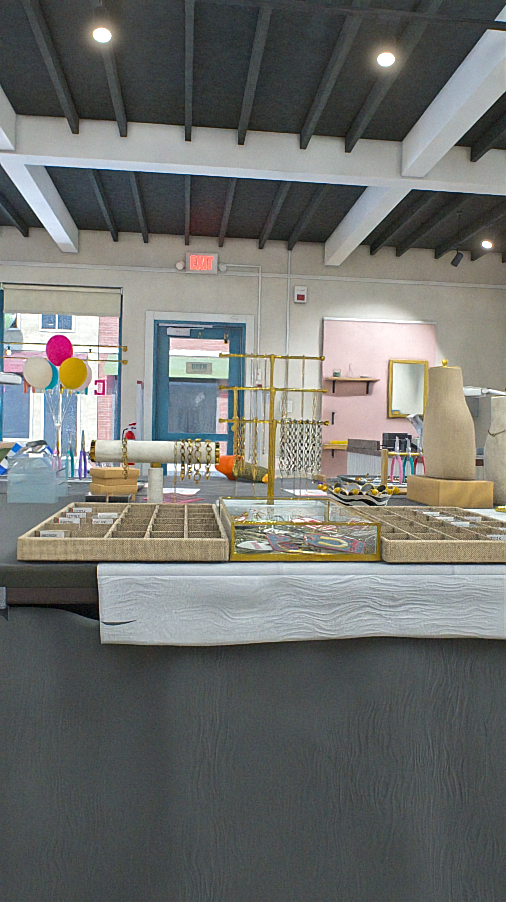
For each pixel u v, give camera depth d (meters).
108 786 0.770
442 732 0.799
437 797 0.801
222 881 0.769
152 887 0.757
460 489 1.364
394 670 0.777
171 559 0.747
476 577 0.775
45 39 3.021
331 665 0.787
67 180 5.009
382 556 0.780
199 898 0.759
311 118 3.753
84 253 6.289
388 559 0.767
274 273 6.487
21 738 0.735
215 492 1.585
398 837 0.784
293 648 0.768
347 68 3.363
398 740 0.783
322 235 6.289
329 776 0.781
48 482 1.678
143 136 4.026
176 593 0.737
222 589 0.739
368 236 6.284
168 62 3.345
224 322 6.459
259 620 0.749
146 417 6.396
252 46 3.187
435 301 6.682
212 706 0.762
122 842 0.769
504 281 6.754
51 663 0.751
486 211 5.486
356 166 4.176
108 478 1.343
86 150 3.993
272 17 2.955
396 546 0.768
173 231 6.271
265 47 3.193
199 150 4.066
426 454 1.466
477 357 6.752
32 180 4.426
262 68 3.382
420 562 0.774
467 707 0.803
